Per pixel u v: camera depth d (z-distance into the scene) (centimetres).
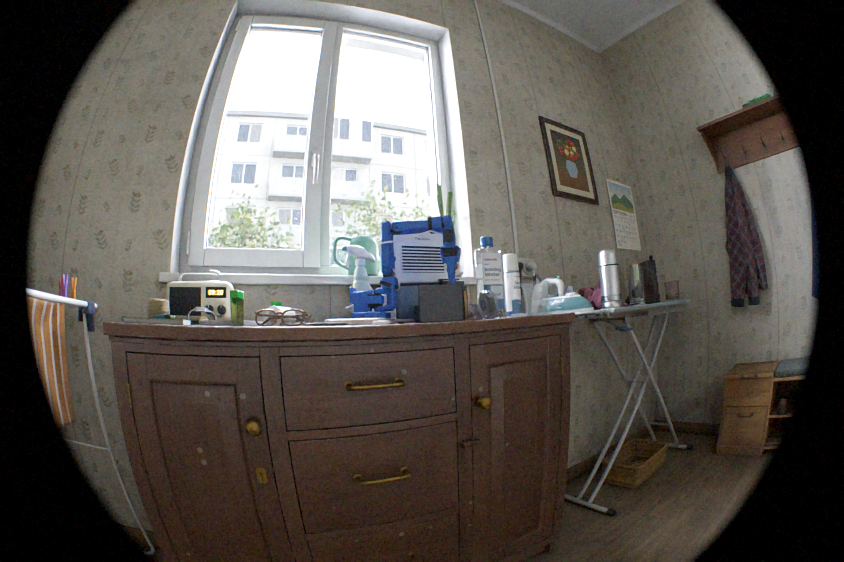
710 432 146.0
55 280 71.5
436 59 167.6
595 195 181.9
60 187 74.1
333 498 66.0
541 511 88.7
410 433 76.0
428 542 72.7
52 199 71.9
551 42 199.0
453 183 156.6
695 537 64.9
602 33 205.8
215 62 114.9
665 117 183.8
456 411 81.7
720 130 140.0
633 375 181.1
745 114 115.6
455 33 161.1
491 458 84.5
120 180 88.4
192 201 111.3
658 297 133.6
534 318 92.9
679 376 178.0
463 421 81.8
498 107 161.5
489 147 155.7
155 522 45.7
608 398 168.7
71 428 65.1
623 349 178.5
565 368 97.8
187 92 102.0
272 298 109.3
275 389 65.6
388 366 76.4
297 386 67.7
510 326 89.2
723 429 118.6
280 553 57.5
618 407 172.1
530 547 84.9
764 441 92.0
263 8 126.2
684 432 164.6
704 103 152.1
